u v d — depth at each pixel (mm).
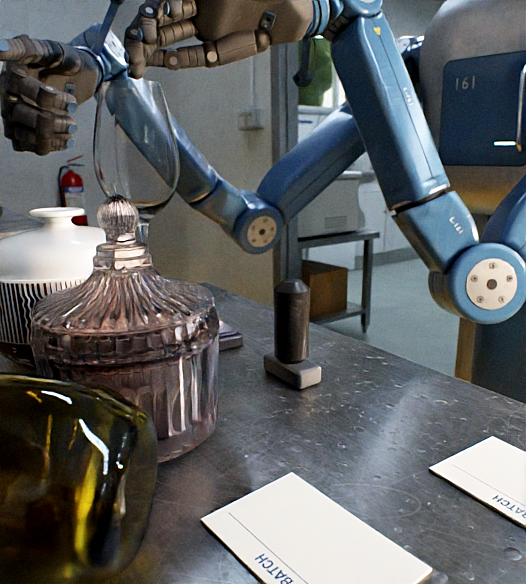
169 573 198
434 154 691
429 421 312
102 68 719
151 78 3198
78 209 393
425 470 263
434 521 225
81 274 349
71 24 3408
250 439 294
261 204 1022
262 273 2550
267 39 643
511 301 681
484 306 681
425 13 5363
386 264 5010
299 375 352
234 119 2517
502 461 266
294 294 346
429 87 945
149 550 211
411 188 678
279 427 306
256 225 1028
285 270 2428
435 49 913
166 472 264
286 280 357
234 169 2595
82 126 3609
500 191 875
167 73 3011
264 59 2242
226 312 540
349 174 2673
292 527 221
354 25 658
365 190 4527
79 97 697
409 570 195
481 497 237
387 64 666
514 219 680
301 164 1032
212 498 243
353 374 381
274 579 193
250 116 2313
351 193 2709
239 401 340
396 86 670
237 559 206
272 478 258
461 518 227
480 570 196
